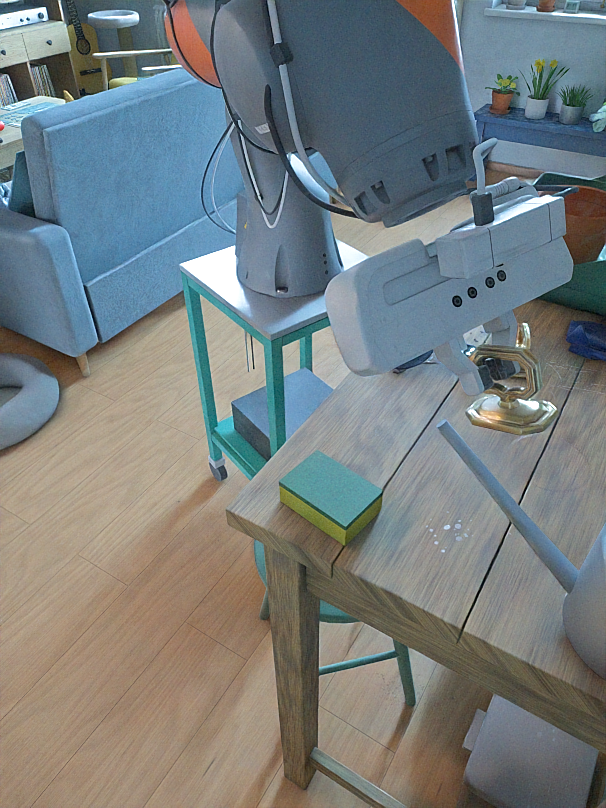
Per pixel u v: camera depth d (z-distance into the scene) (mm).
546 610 582
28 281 1989
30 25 4288
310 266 1265
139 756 1279
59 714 1345
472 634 565
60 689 1387
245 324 1254
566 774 1057
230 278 1349
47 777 1250
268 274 1271
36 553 1669
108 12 4431
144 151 2108
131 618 1519
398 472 719
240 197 1334
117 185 2078
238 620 1512
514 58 3434
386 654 1236
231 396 2171
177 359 2342
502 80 3374
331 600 752
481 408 470
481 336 932
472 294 430
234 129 1132
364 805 1207
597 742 623
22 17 4220
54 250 1892
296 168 1201
